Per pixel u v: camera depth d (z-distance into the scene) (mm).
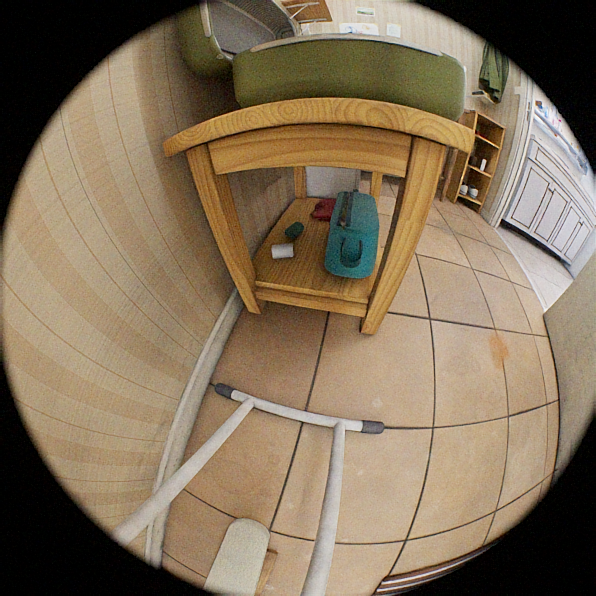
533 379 254
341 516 181
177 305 285
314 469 260
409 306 492
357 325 466
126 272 172
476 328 420
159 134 143
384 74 87
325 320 481
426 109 108
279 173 589
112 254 144
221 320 419
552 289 469
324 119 122
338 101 104
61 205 53
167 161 182
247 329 473
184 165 218
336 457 212
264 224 577
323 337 453
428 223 801
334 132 153
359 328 461
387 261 268
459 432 255
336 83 111
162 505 66
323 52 78
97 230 114
